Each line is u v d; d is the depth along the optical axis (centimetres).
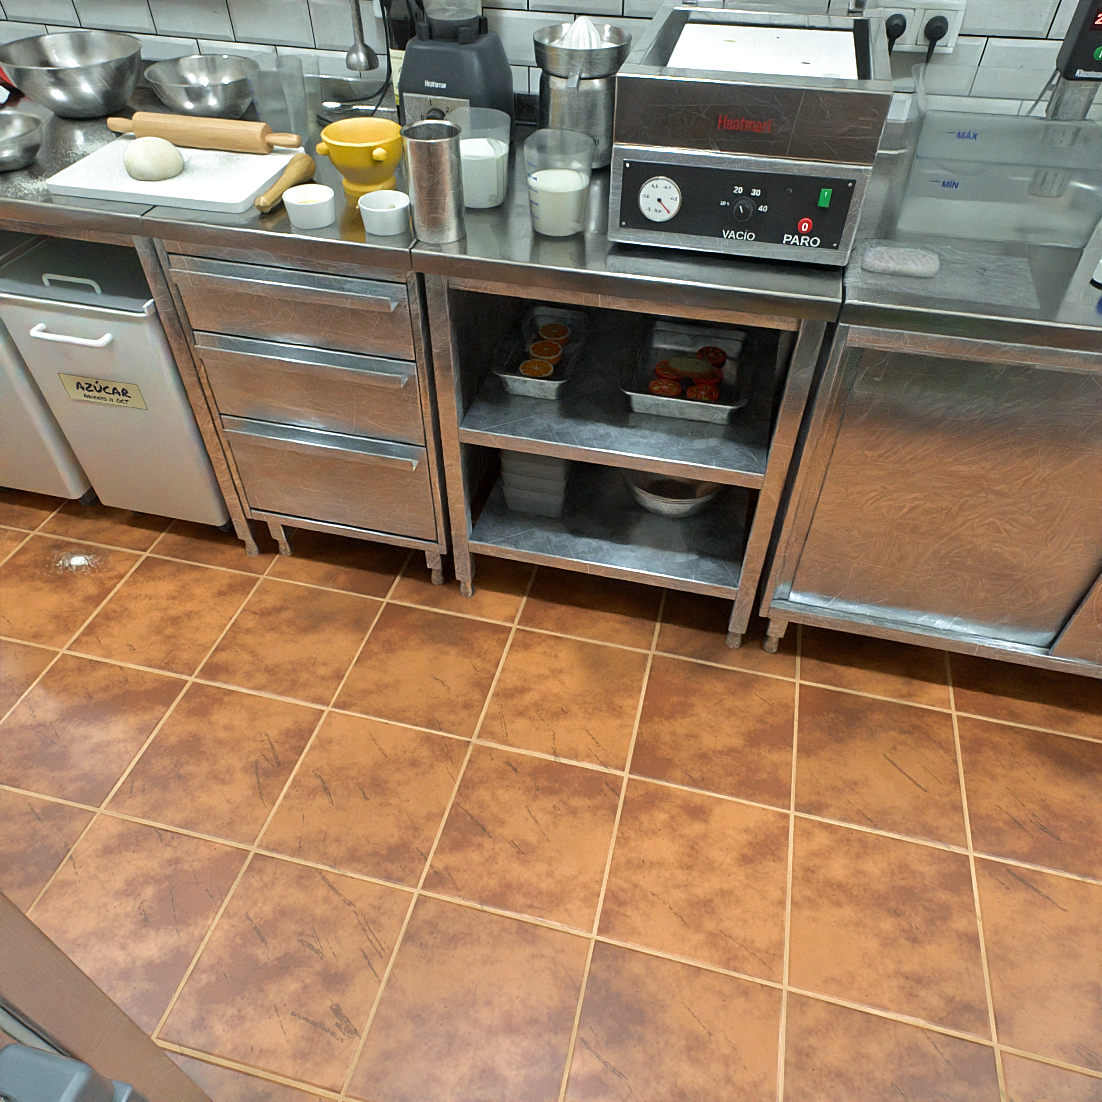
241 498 202.1
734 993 143.2
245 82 184.1
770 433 226.6
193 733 179.9
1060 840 163.3
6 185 163.4
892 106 174.0
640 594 209.4
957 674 191.8
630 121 130.6
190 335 171.5
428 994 142.9
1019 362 132.2
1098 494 147.0
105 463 207.6
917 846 162.2
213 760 175.2
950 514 157.1
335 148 153.6
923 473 152.6
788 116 124.8
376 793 169.7
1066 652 170.2
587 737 179.4
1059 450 143.2
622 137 132.4
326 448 179.2
